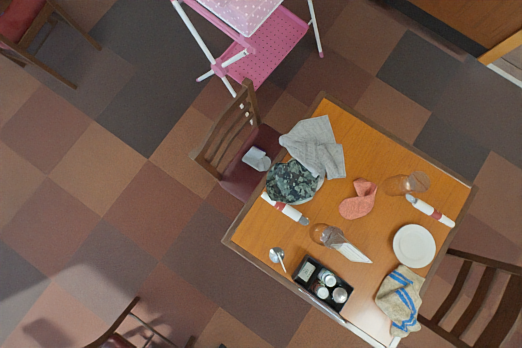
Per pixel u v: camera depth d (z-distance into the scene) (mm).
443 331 998
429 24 1912
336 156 1010
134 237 1677
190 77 1854
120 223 1689
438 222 978
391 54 1907
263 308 1623
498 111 1851
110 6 1931
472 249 1699
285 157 1007
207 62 1874
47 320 1593
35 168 1736
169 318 1605
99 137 1776
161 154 1764
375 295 934
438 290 1656
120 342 1172
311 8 1591
